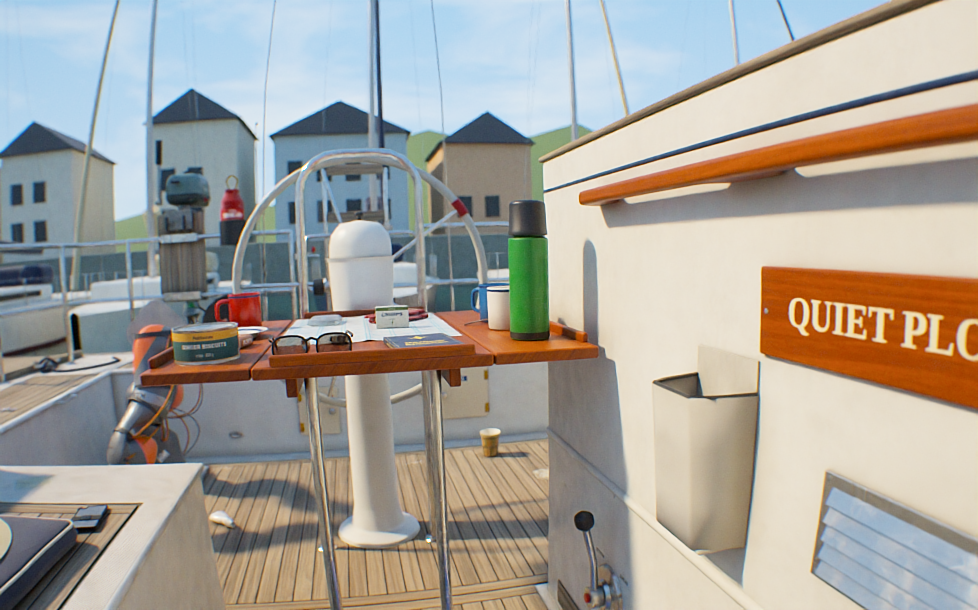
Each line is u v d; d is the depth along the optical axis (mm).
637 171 910
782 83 558
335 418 2672
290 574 1567
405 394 2034
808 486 558
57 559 768
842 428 511
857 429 491
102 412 2307
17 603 646
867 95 447
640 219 914
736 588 677
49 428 1813
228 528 1844
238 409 2583
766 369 629
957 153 363
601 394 1108
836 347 509
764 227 618
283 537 1798
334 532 1845
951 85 356
